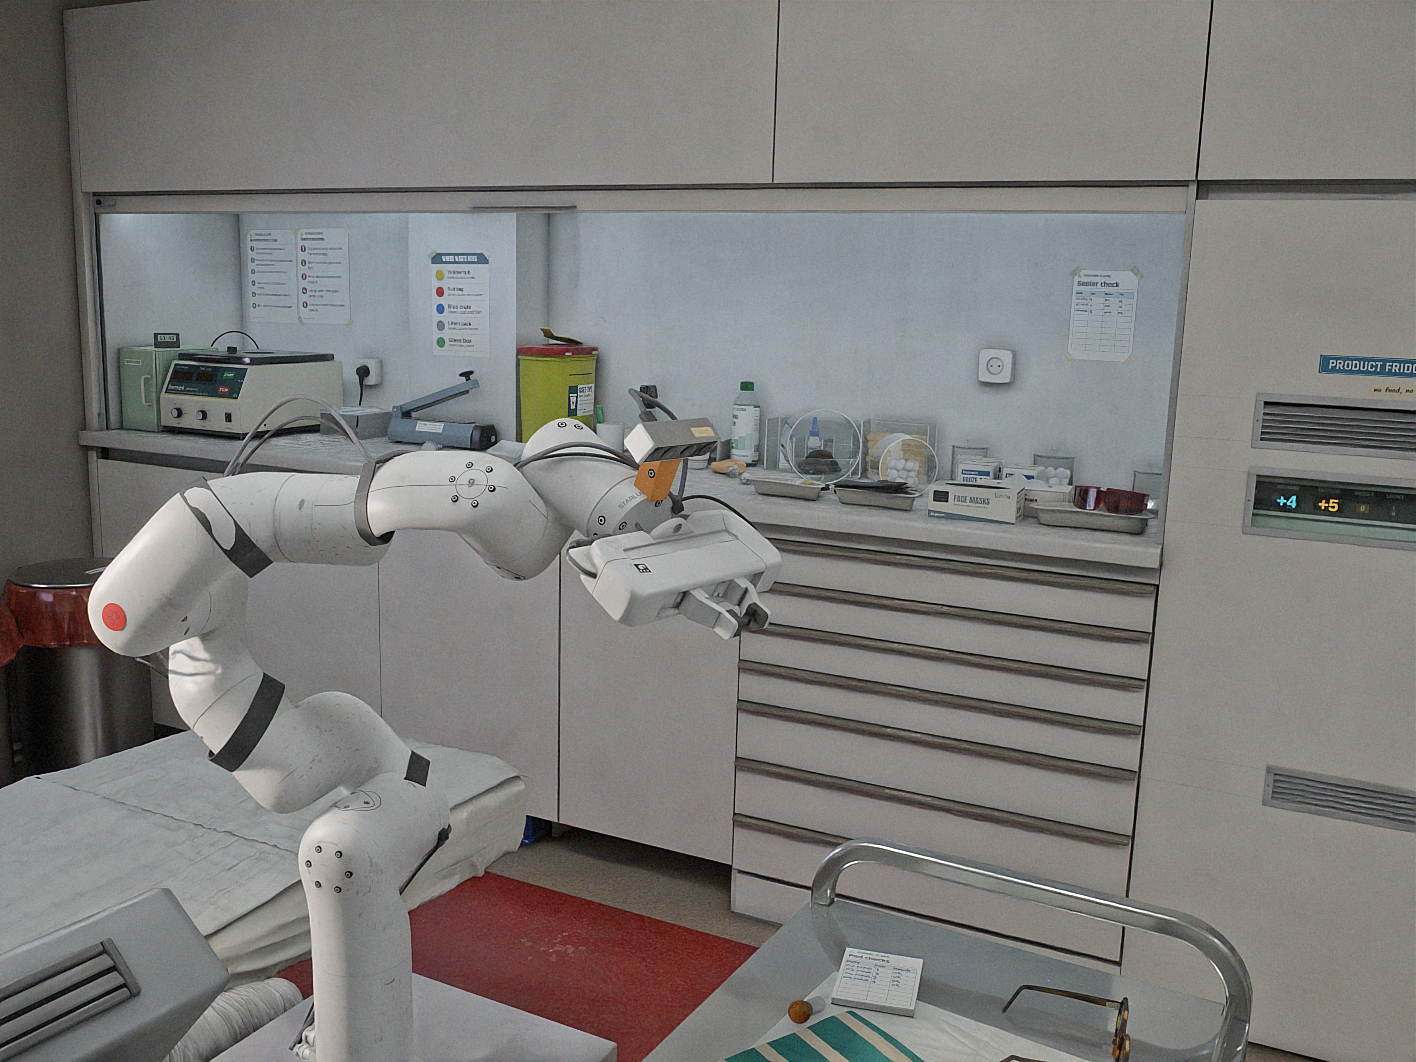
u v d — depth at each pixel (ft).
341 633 11.197
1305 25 7.208
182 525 3.605
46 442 11.911
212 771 6.456
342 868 3.834
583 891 10.164
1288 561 7.710
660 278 11.413
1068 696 8.413
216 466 11.766
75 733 11.220
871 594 8.923
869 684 8.992
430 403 11.841
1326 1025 8.022
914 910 9.148
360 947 3.920
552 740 10.350
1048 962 4.607
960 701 8.687
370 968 3.944
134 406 12.301
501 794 6.551
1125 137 7.727
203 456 11.483
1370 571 7.517
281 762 3.916
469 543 3.553
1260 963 8.147
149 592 3.664
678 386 11.500
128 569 3.678
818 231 10.690
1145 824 8.341
